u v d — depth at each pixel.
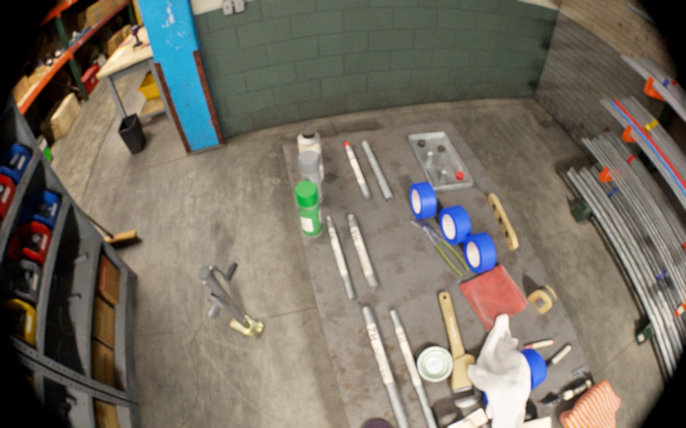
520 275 0.968
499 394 0.639
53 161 2.795
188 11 1.708
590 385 0.678
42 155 1.002
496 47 2.668
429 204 1.029
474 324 0.877
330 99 2.781
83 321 1.191
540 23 2.474
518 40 2.626
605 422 0.577
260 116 2.719
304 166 1.005
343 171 1.250
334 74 2.591
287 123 2.859
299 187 0.933
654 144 1.439
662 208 1.565
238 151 2.652
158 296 1.839
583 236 2.090
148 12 1.577
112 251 1.650
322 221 1.109
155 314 1.761
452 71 2.819
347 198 1.169
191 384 1.512
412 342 0.855
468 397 0.724
